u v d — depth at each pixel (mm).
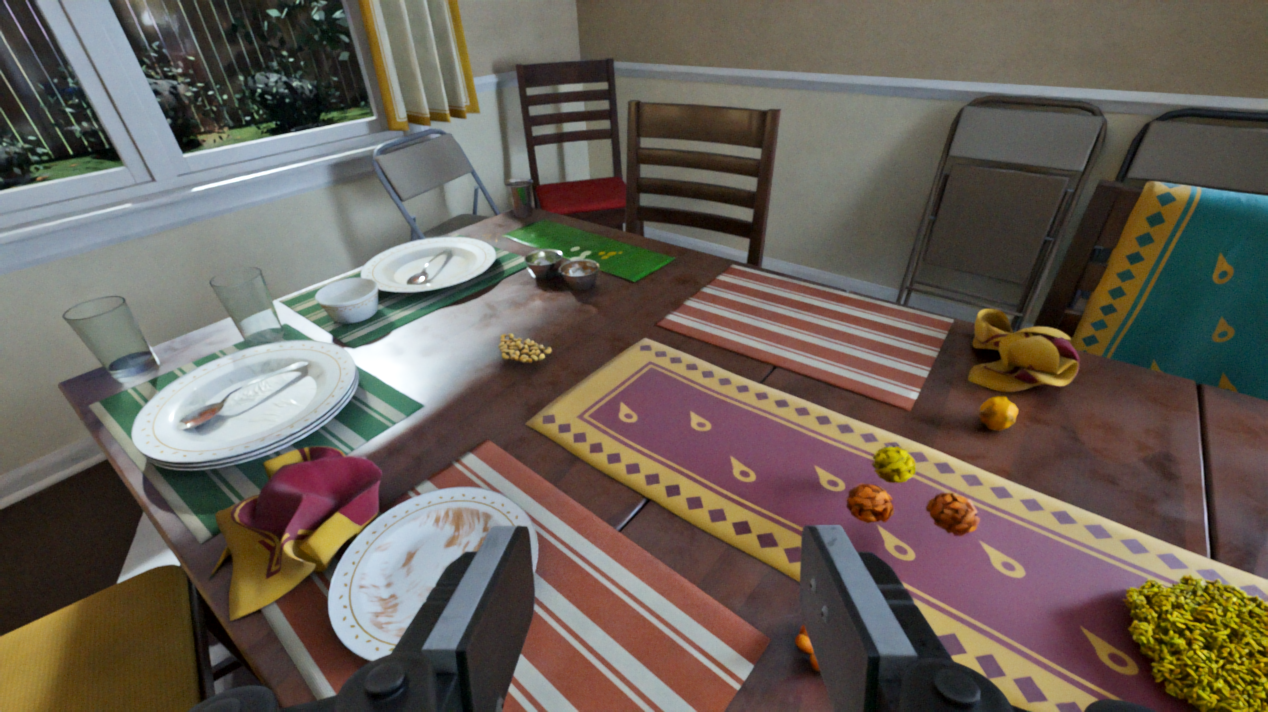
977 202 1995
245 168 1918
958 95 1971
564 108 2935
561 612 522
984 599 519
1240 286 799
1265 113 1543
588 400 786
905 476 590
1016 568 545
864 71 2127
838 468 663
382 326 979
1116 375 796
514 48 2576
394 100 2084
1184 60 1609
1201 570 535
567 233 1310
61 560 1505
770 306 992
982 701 67
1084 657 472
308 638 509
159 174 1743
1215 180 1622
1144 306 879
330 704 76
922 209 2229
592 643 496
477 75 2472
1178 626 465
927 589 529
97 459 1815
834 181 2393
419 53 2140
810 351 870
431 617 92
